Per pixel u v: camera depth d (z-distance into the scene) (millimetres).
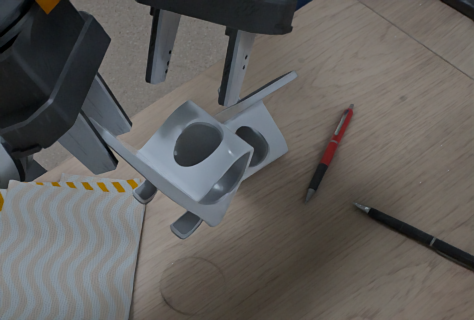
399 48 874
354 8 910
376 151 802
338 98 841
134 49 1898
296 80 857
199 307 720
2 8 456
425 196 771
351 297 718
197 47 1891
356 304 714
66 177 801
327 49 879
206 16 546
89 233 756
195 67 1857
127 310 708
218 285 731
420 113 825
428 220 756
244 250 749
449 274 725
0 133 499
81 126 528
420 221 756
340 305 714
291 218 765
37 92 486
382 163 794
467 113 822
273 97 846
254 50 883
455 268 728
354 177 787
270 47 885
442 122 817
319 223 761
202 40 1902
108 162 551
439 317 703
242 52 566
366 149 804
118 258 735
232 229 762
